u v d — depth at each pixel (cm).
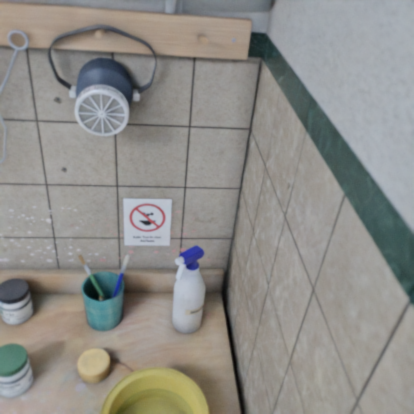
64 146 91.5
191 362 100.7
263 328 80.5
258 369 83.5
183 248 111.2
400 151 37.4
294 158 64.7
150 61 82.9
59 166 94.1
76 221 103.1
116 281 106.6
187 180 99.4
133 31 77.3
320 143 54.1
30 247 106.4
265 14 79.9
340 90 49.4
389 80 39.3
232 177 100.0
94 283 104.1
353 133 46.0
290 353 65.1
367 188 42.3
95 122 78.8
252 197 90.6
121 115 78.2
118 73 79.4
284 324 68.1
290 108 66.9
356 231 45.1
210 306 114.6
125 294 115.4
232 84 87.1
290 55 67.3
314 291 56.6
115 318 104.0
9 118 86.8
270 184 77.4
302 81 61.8
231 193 102.6
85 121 78.3
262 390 80.4
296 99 63.3
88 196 99.3
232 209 105.4
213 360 101.6
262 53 83.1
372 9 42.5
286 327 67.1
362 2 44.5
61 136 90.1
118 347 102.2
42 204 99.5
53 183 96.5
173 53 80.2
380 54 40.9
